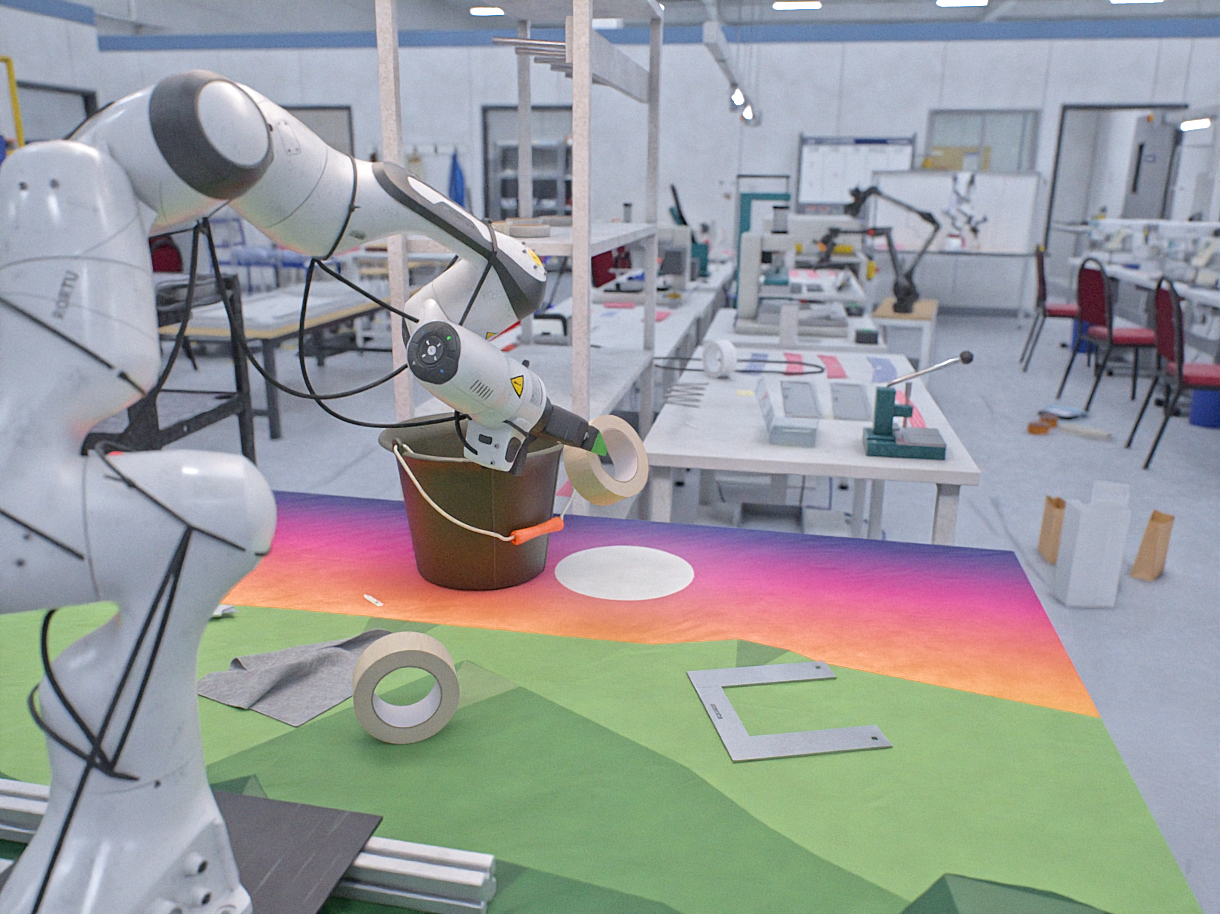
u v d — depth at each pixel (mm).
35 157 714
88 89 9342
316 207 940
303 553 1700
